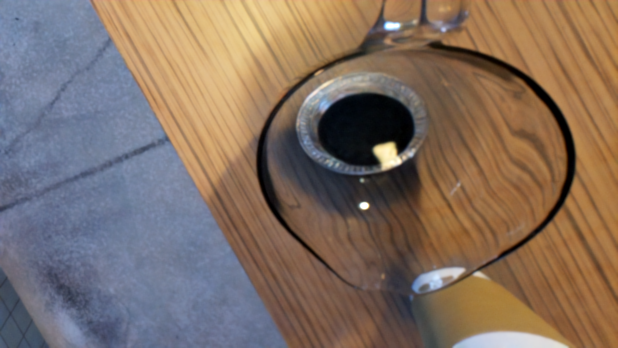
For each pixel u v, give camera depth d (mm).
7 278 1341
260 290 342
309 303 330
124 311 1219
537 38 244
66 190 1188
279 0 286
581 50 238
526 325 225
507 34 248
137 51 330
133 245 1154
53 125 1152
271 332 1071
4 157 1238
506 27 247
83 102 1103
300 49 289
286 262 328
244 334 1100
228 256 1063
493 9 247
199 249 1086
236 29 300
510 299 248
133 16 324
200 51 313
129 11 325
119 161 1107
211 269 1088
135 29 326
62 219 1218
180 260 1114
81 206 1184
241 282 1067
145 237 1134
